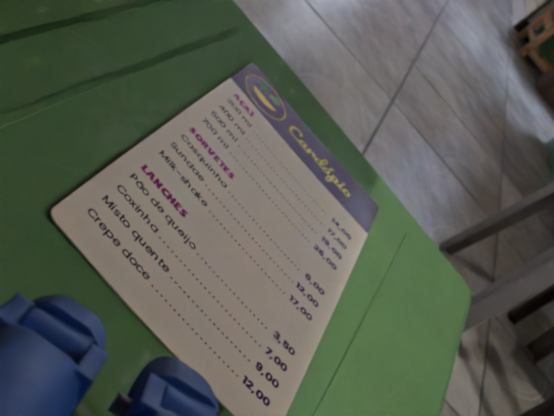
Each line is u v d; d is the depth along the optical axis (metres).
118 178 0.286
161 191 0.302
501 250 2.131
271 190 0.367
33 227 0.242
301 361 0.304
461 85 2.916
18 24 0.295
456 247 1.799
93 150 0.287
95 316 0.122
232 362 0.274
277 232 0.349
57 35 0.311
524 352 1.828
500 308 1.438
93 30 0.334
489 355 1.662
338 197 0.415
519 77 4.078
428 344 0.397
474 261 1.922
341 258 0.377
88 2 0.344
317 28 2.057
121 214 0.276
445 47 3.102
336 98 1.856
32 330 0.090
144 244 0.276
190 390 0.114
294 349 0.306
